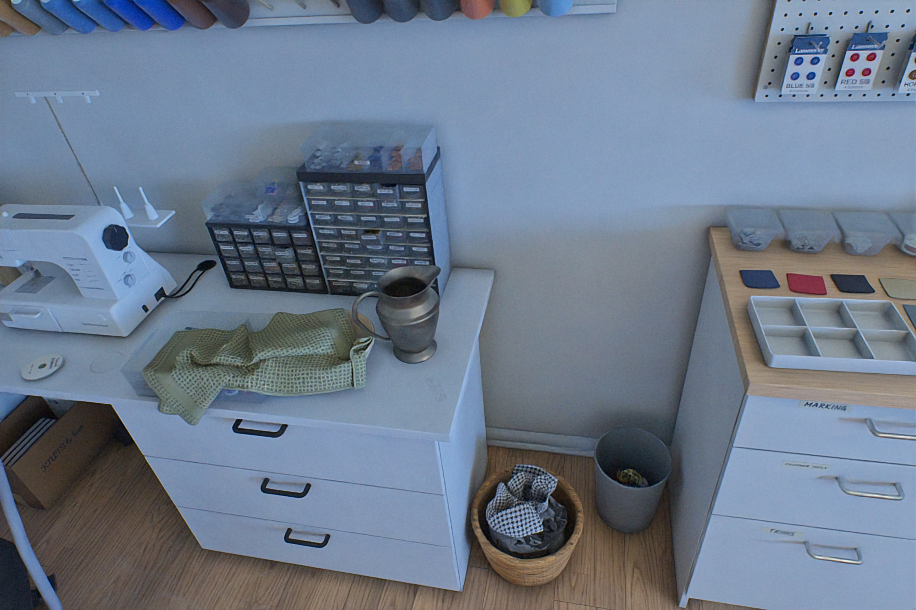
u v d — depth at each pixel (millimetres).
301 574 1737
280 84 1423
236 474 1478
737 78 1213
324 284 1569
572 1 1144
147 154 1627
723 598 1478
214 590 1719
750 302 1140
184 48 1416
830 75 1151
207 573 1762
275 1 1292
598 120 1323
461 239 1590
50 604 1297
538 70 1283
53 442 1980
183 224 1756
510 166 1433
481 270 1624
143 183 1692
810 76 1125
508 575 1618
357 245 1472
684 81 1237
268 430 1333
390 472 1337
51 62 1512
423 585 1683
